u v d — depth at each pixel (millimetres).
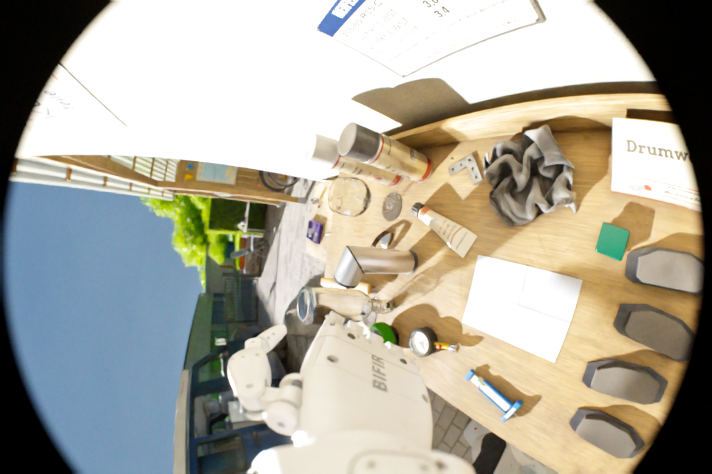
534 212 243
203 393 2414
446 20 142
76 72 118
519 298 280
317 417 69
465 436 715
